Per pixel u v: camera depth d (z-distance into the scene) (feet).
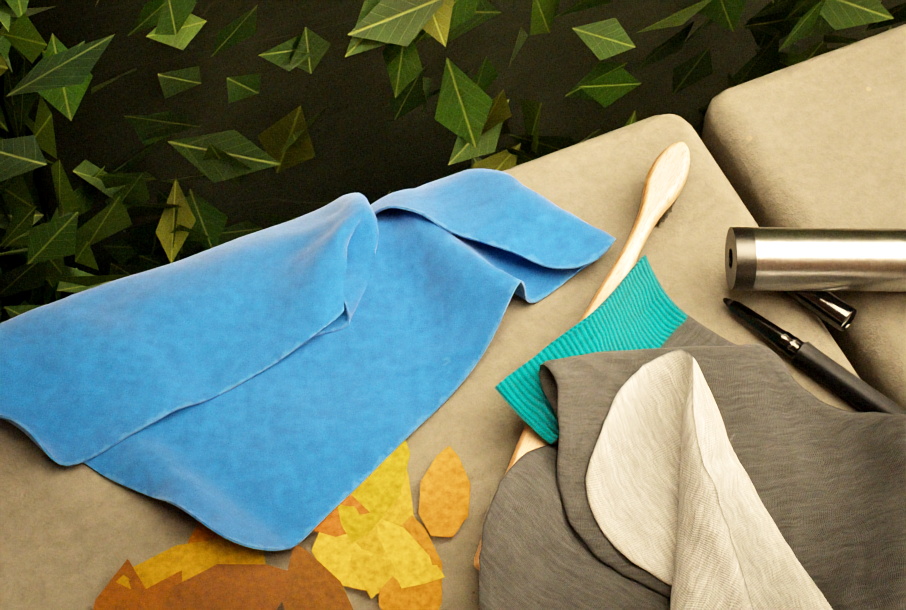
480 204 2.950
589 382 2.704
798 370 2.835
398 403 2.788
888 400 2.776
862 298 2.905
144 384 2.791
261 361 2.822
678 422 2.747
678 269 2.926
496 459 2.755
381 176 3.944
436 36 3.399
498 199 2.947
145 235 3.517
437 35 3.400
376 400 2.789
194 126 3.387
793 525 2.687
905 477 2.686
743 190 3.071
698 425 2.674
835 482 2.721
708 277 2.919
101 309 2.883
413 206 2.936
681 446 2.659
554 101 4.004
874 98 3.100
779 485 2.718
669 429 2.745
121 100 3.527
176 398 2.780
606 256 2.937
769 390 2.788
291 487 2.709
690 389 2.677
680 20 3.566
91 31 3.394
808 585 2.606
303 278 2.871
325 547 2.667
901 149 3.047
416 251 2.913
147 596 2.628
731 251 2.857
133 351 2.819
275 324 2.849
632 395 2.737
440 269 2.881
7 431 2.774
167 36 3.277
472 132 3.605
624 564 2.654
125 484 2.720
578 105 4.043
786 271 2.817
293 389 2.803
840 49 3.168
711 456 2.690
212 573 2.645
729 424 2.763
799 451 2.748
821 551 2.665
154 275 2.936
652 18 3.956
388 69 3.425
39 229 3.008
